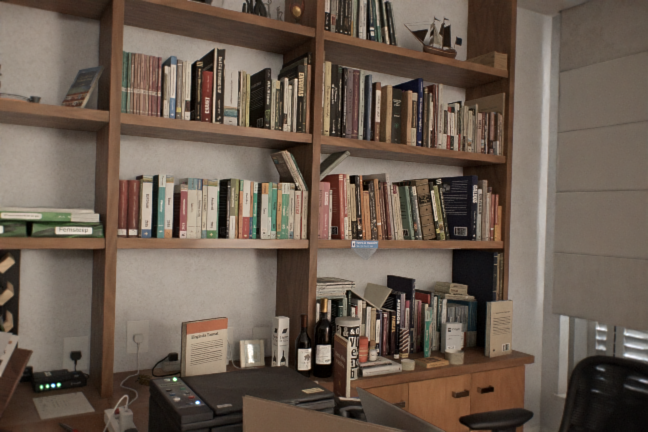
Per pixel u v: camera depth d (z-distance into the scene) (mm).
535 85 3258
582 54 3106
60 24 2025
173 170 2234
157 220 1933
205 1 2235
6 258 1764
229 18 2033
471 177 2666
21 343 1980
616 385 1728
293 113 2177
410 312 2581
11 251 1950
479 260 2782
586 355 3275
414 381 2290
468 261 2848
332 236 2356
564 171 3187
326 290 2355
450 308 2688
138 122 1881
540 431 3297
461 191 2722
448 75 2725
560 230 3200
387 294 2526
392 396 2232
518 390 2587
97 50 2088
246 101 2084
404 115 2473
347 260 2643
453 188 2771
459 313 2722
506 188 2726
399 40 2772
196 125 1979
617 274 2896
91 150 2083
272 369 1634
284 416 662
